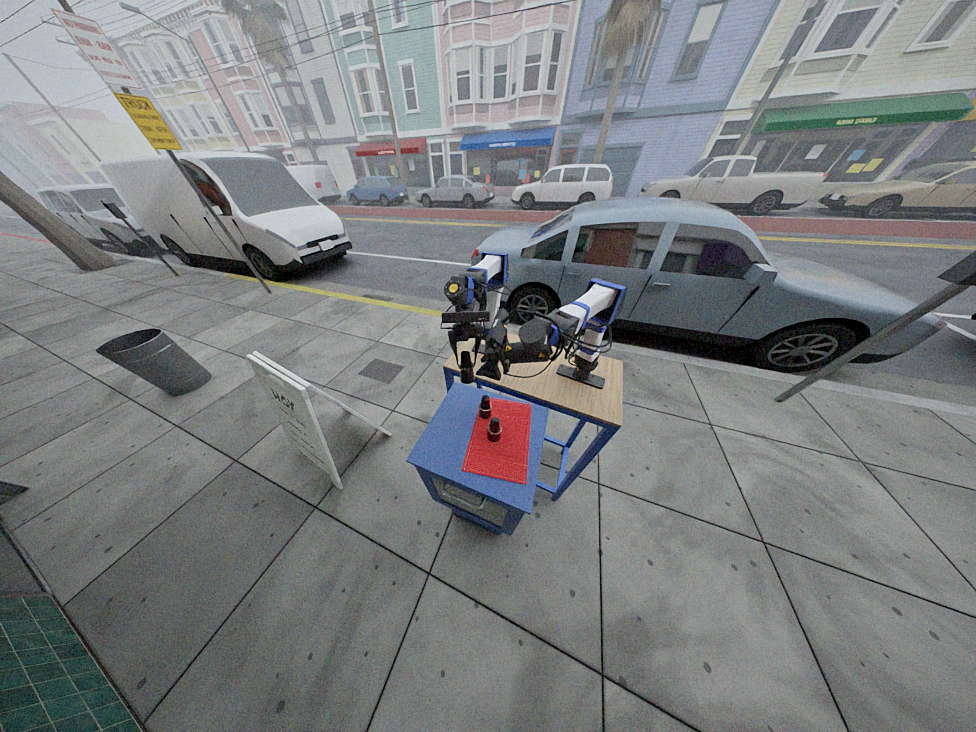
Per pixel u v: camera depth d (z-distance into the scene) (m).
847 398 2.030
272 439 1.886
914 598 1.116
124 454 1.822
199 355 2.797
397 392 2.241
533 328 0.460
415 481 1.600
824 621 1.070
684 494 1.490
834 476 1.546
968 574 1.173
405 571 1.245
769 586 1.162
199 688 0.980
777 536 1.312
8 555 1.305
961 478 1.514
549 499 1.491
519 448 0.727
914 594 1.127
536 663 1.004
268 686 0.979
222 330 3.231
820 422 1.857
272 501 1.530
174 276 5.041
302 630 1.096
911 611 1.085
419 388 2.273
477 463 0.694
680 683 0.955
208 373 2.468
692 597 1.140
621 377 0.955
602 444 0.893
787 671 0.970
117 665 1.033
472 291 0.606
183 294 4.258
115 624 1.128
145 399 2.268
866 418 1.873
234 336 3.102
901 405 1.958
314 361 2.644
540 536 1.344
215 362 2.683
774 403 2.012
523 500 0.617
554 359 0.524
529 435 0.760
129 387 2.405
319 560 1.291
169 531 1.417
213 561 1.301
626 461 1.663
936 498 1.432
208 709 0.941
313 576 1.241
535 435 0.763
